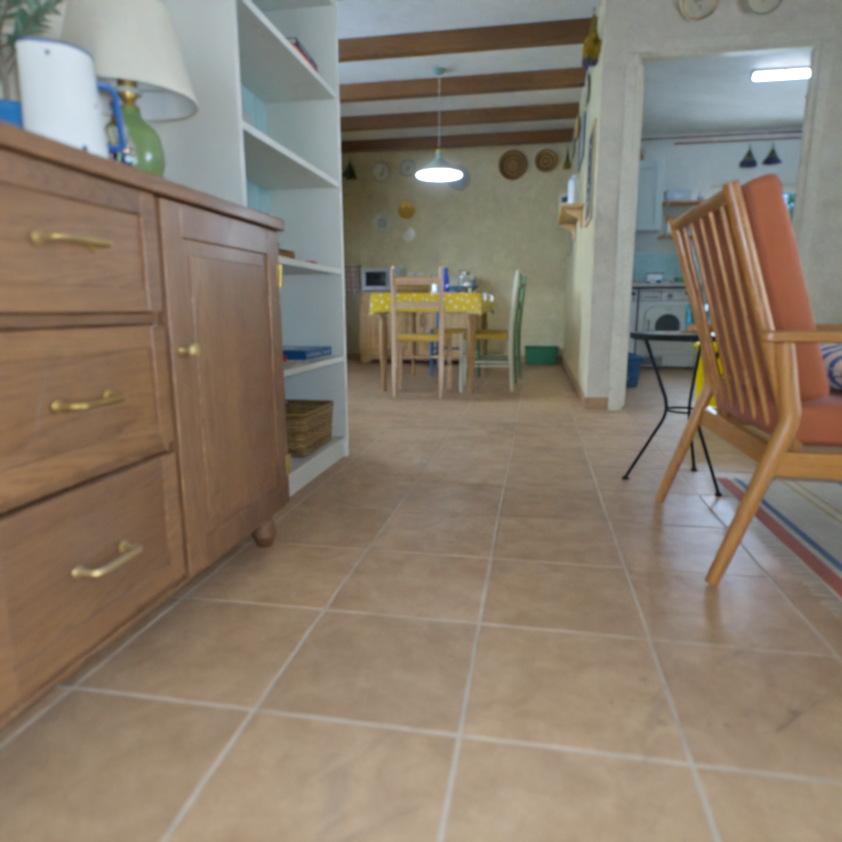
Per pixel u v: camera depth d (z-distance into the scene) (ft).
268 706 3.191
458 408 12.749
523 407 12.860
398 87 16.265
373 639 3.837
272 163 6.600
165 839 2.398
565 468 7.939
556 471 7.794
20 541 2.562
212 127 5.264
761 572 4.799
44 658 2.710
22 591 2.604
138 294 3.270
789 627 3.971
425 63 15.143
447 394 14.842
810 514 6.107
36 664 2.667
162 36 4.055
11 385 2.516
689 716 3.106
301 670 3.509
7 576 2.527
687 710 3.153
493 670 3.505
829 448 9.040
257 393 4.735
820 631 3.921
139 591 3.359
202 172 5.356
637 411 12.330
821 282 11.367
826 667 3.528
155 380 3.449
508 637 3.858
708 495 6.797
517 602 4.316
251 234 4.527
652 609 4.212
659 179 20.758
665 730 3.004
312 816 2.499
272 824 2.460
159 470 3.505
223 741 2.933
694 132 21.122
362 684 3.377
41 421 2.676
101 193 2.969
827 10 10.556
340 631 3.933
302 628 3.970
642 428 10.579
